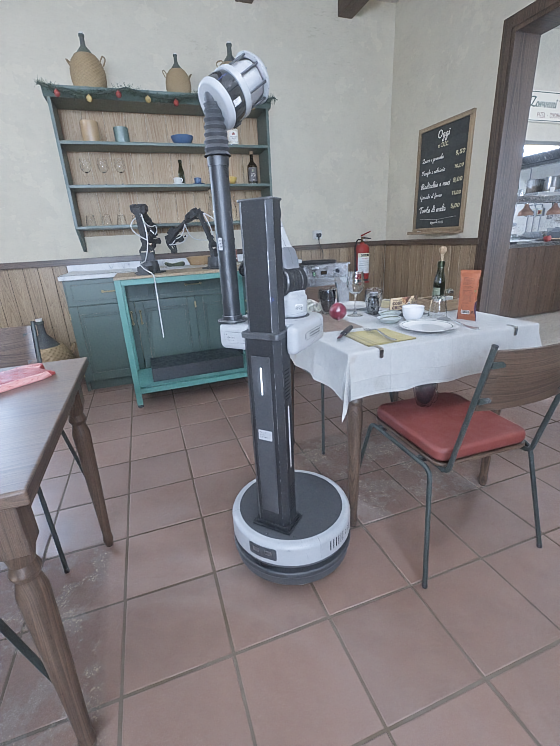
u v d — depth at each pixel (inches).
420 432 49.87
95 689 39.16
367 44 134.98
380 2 132.23
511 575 49.46
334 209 149.37
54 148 114.49
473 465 72.76
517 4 95.21
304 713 36.28
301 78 131.21
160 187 118.46
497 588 47.73
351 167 146.54
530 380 39.47
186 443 86.47
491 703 36.28
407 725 34.99
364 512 62.03
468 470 71.34
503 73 100.90
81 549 57.63
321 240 151.47
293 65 129.17
